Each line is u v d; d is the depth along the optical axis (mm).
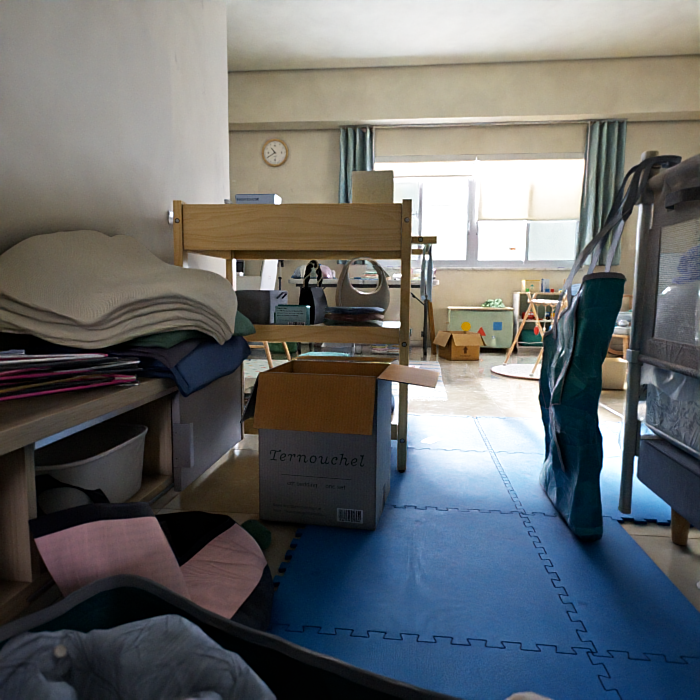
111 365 953
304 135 6194
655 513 1553
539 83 5588
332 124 5983
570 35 5014
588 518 1342
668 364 1173
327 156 6192
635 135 5820
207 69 2293
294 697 572
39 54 1276
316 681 519
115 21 1592
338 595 1115
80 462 930
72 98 1400
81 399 884
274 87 5879
